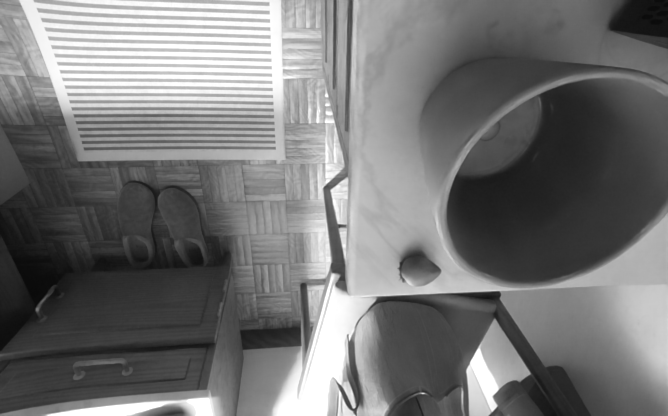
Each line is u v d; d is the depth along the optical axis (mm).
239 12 997
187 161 1176
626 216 206
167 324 1003
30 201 1192
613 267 339
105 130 1106
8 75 1029
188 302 1068
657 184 194
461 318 933
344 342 936
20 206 1197
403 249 311
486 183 272
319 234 1342
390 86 249
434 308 885
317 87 1107
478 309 926
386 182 281
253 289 1428
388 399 702
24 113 1073
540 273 212
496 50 244
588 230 218
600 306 793
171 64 1040
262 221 1297
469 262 201
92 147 1125
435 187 184
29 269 1303
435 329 804
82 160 1143
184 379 901
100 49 1009
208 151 1161
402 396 697
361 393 773
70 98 1058
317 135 1173
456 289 336
